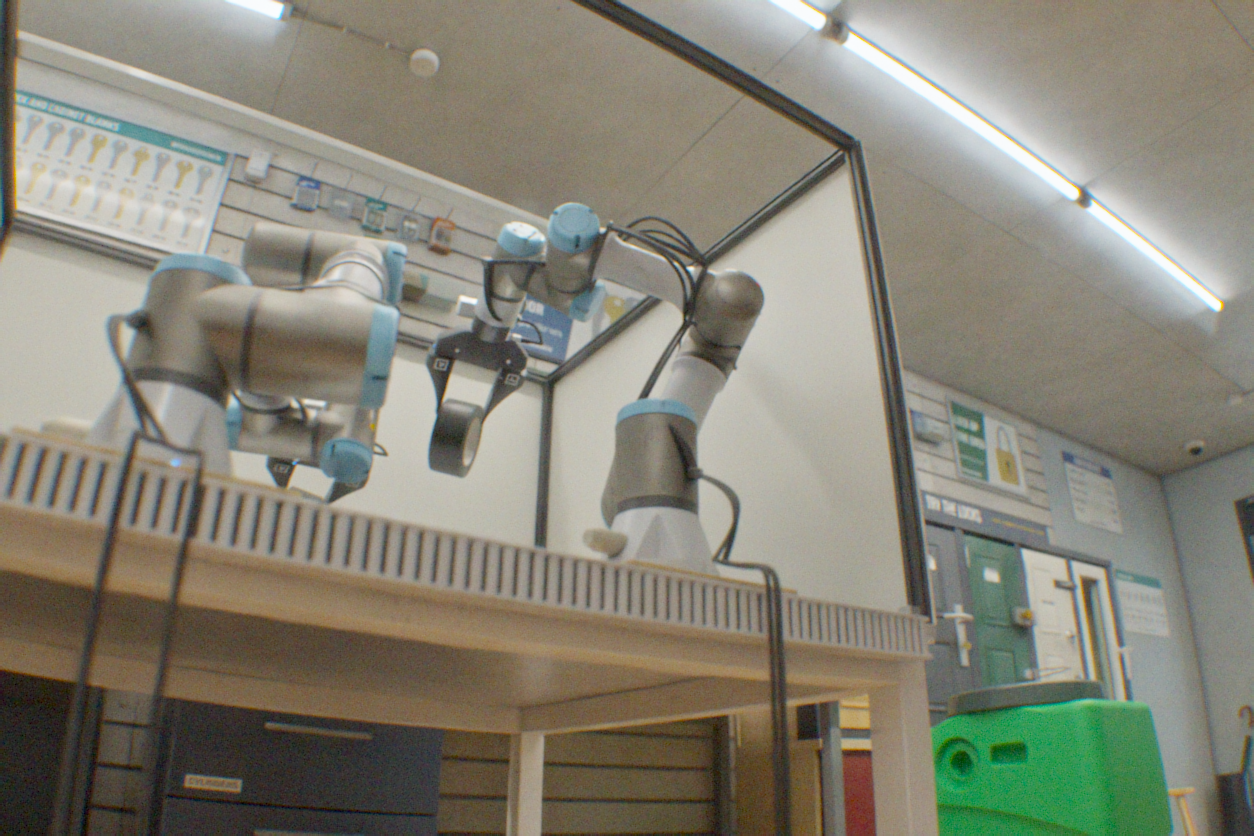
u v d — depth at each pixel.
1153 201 2.712
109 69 1.048
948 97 2.337
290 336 0.650
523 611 0.625
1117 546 4.497
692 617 0.684
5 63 0.996
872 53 2.180
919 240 3.003
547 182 2.767
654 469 0.854
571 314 1.124
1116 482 4.756
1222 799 4.067
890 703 0.855
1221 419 4.333
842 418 1.102
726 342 1.043
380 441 1.623
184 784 1.339
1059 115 2.385
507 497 1.740
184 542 0.449
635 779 2.430
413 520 1.605
